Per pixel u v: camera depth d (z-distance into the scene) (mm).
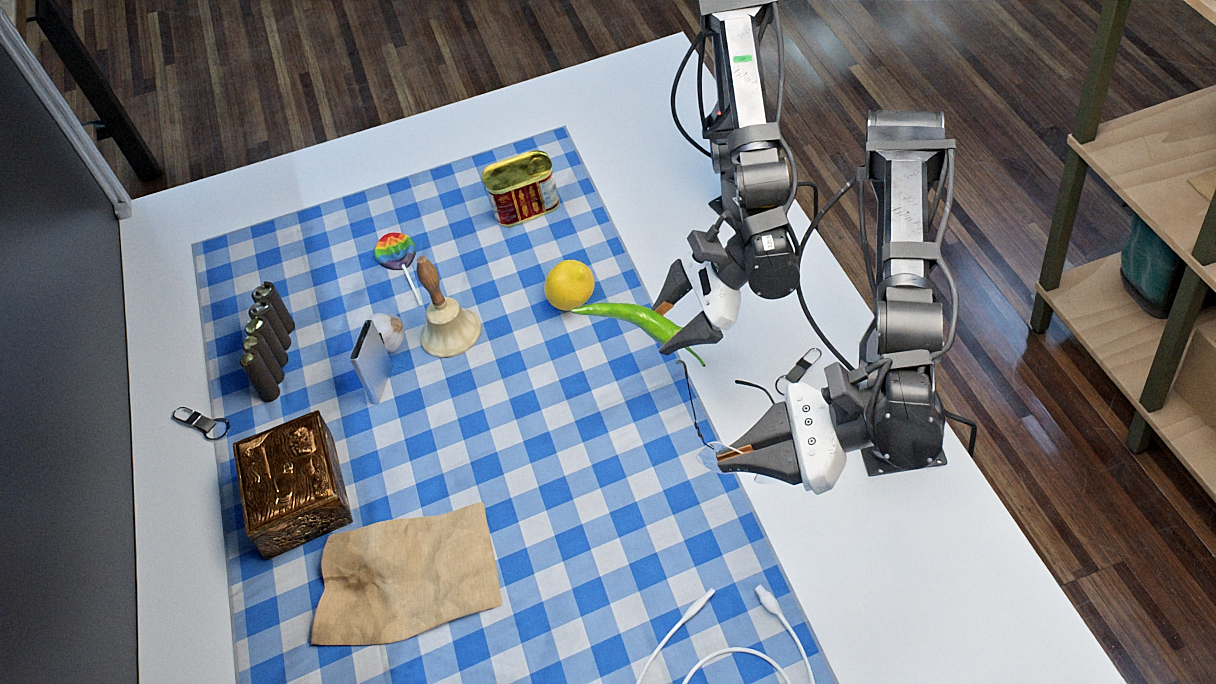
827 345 1356
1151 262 2288
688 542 1322
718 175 1731
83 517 1271
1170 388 2269
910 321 1055
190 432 1493
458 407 1478
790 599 1267
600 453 1411
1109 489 2304
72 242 1535
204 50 3567
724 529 1329
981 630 1231
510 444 1432
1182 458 2174
